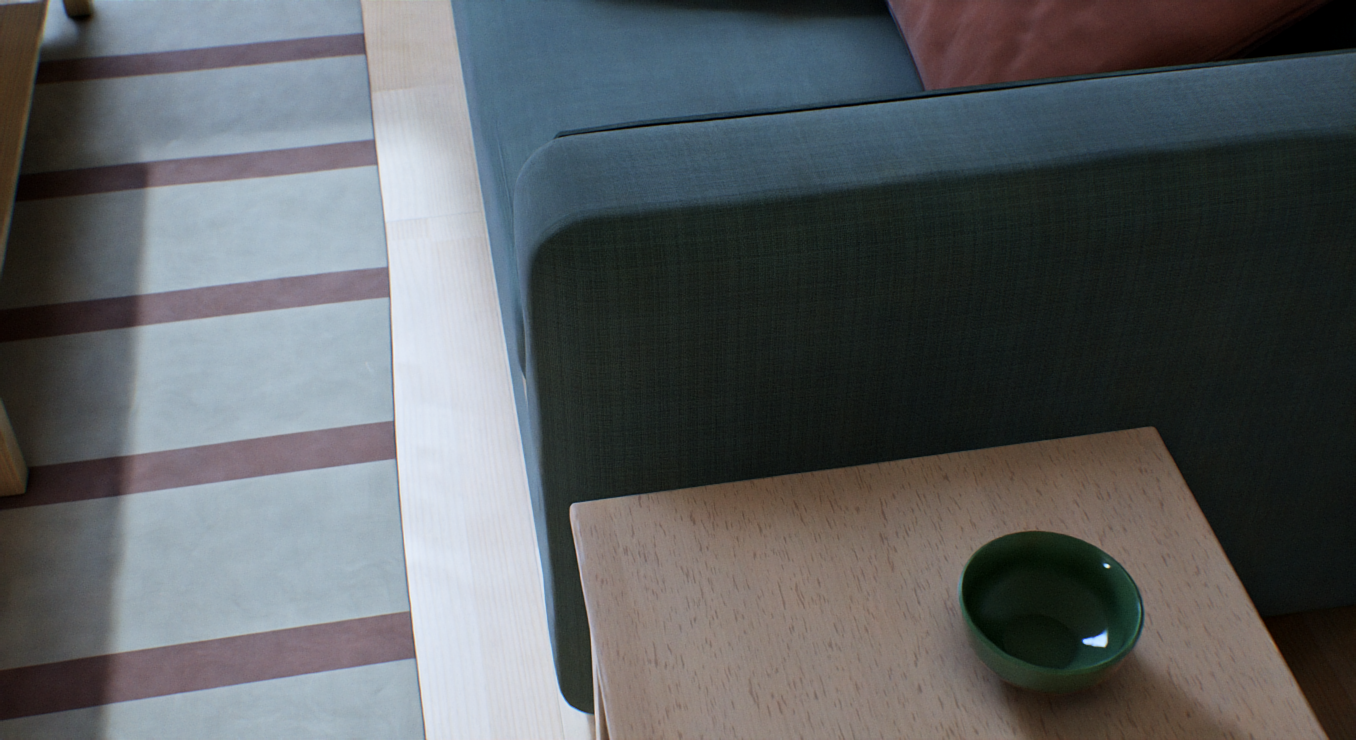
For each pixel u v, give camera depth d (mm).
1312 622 1589
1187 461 1259
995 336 1124
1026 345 1135
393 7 2388
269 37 2316
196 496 1690
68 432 1755
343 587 1604
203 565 1625
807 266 1057
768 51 1506
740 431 1145
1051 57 1296
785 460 1172
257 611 1583
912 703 914
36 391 1800
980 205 1066
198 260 1962
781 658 936
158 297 1914
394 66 2277
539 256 1041
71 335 1866
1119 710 912
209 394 1797
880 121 1104
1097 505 1022
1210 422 1230
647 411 1121
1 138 1897
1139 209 1083
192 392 1799
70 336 1865
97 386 1805
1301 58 1171
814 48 1510
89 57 2276
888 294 1082
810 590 971
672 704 913
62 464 1722
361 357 1840
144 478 1709
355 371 1823
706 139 1090
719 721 905
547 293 1057
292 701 1508
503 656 1553
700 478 1169
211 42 2307
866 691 920
